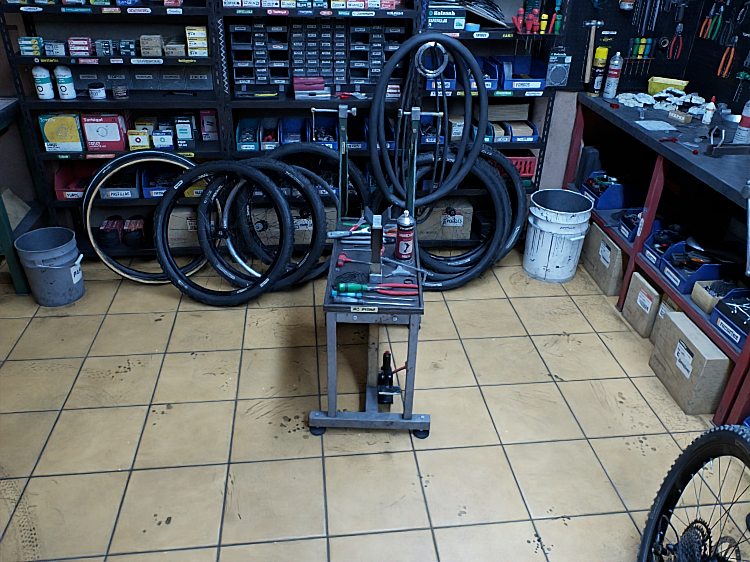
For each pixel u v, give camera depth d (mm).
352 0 2866
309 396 2527
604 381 2663
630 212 3136
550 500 2105
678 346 2531
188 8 2783
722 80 3206
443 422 2417
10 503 2033
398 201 3034
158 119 3321
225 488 2113
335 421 2310
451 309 3121
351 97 3141
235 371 2651
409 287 2182
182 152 3117
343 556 1899
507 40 3323
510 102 3382
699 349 2397
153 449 2254
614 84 3337
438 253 3641
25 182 3418
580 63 3421
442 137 3241
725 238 2940
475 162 3189
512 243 3408
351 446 2294
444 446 2307
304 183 3053
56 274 2959
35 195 3462
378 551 1917
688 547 1519
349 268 2297
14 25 3014
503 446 2318
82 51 2846
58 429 2327
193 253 3415
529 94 3173
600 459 2273
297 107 3069
